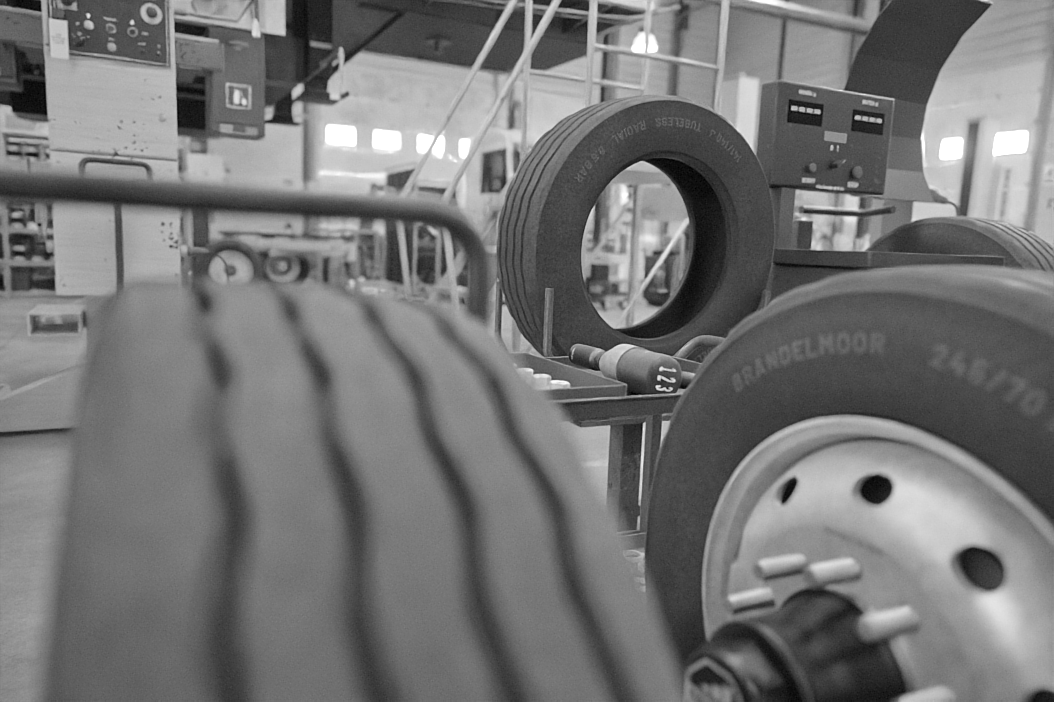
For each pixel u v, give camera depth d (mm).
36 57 3515
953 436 732
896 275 789
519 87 19416
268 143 16972
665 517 1111
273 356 364
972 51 15624
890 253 2158
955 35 2987
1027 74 14633
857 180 2617
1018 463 676
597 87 20399
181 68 3533
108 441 301
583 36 5981
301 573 273
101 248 2999
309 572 274
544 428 382
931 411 746
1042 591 671
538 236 1944
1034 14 14606
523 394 402
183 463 294
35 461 2964
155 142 3029
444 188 14292
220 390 356
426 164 18553
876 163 2645
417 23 5539
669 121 2036
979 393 698
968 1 2854
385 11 5285
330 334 398
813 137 2504
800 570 841
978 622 682
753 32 20930
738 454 988
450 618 281
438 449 352
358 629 280
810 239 2992
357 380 363
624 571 330
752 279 2273
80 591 263
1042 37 14488
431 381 382
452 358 412
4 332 6360
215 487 305
